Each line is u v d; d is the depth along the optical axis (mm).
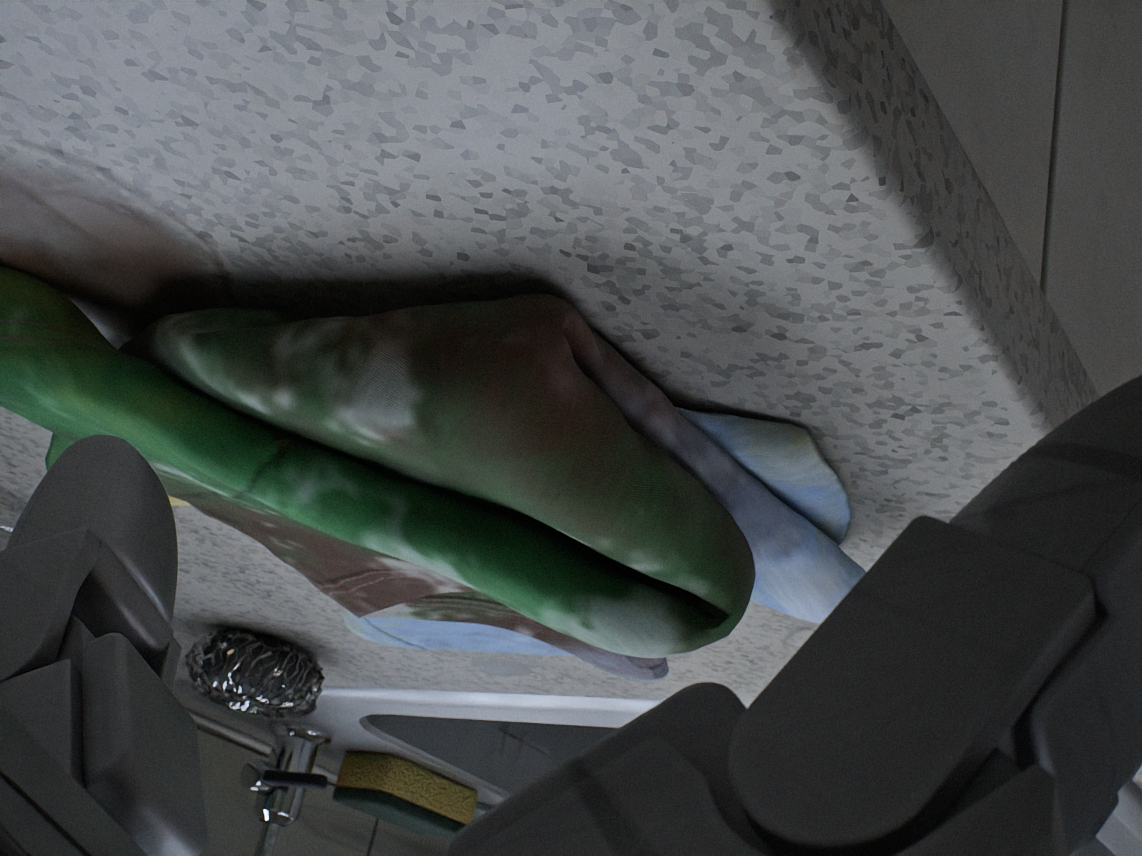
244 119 260
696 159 242
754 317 285
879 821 83
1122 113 474
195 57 246
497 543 318
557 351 280
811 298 274
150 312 343
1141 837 597
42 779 109
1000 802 82
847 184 239
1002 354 280
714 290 279
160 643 196
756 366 303
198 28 239
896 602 95
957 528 98
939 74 321
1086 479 100
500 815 97
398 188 270
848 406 311
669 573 306
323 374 299
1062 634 90
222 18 235
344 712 726
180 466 348
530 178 258
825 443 330
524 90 235
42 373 328
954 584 95
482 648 520
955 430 310
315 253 300
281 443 327
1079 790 95
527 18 219
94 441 209
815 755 88
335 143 261
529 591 317
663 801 89
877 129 233
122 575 190
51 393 331
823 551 345
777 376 306
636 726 99
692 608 313
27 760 108
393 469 327
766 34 210
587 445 286
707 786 89
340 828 928
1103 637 92
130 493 199
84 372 325
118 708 160
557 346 280
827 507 349
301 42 236
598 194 258
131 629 193
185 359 317
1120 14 484
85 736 158
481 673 599
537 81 232
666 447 310
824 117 225
